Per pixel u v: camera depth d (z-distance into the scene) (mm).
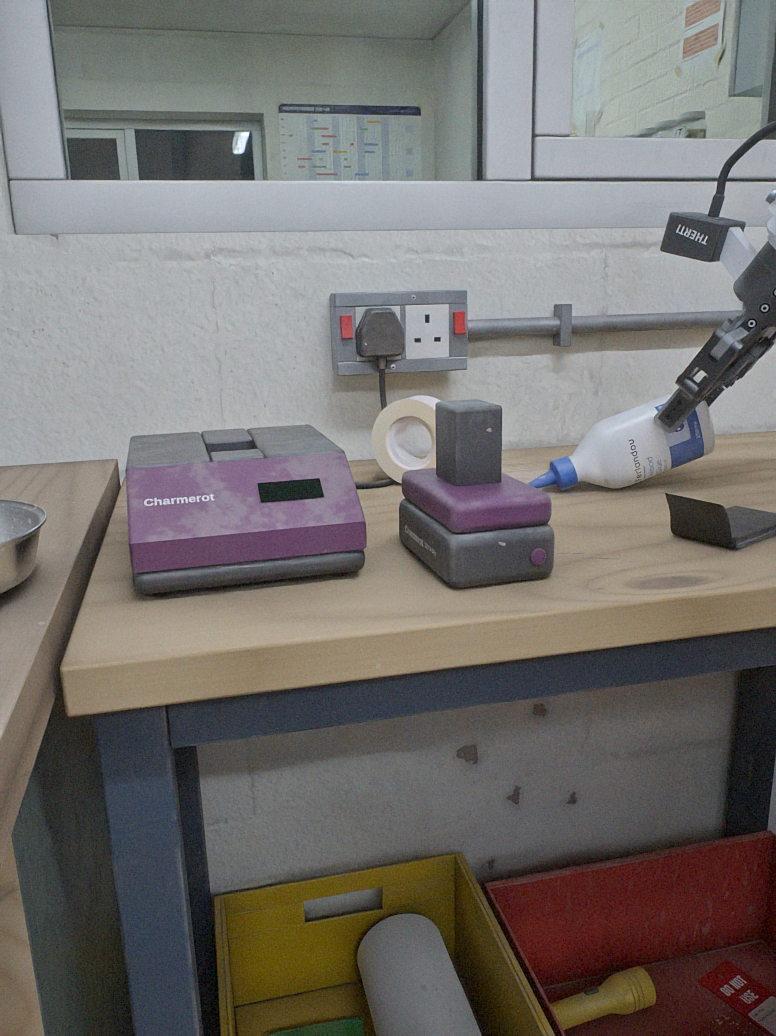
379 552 606
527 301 957
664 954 1088
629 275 977
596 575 544
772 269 653
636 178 984
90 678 434
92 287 849
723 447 965
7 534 525
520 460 923
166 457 570
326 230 916
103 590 542
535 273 951
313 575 543
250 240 872
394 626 470
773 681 1110
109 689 438
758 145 1005
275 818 1052
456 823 1116
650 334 1002
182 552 513
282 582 548
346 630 466
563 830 1160
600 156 964
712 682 1154
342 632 463
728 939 1108
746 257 683
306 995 1053
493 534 519
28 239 825
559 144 950
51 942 468
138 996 512
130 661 437
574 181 968
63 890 513
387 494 782
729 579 530
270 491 546
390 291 873
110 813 477
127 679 439
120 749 469
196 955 1013
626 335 995
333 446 594
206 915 1002
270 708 488
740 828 1172
